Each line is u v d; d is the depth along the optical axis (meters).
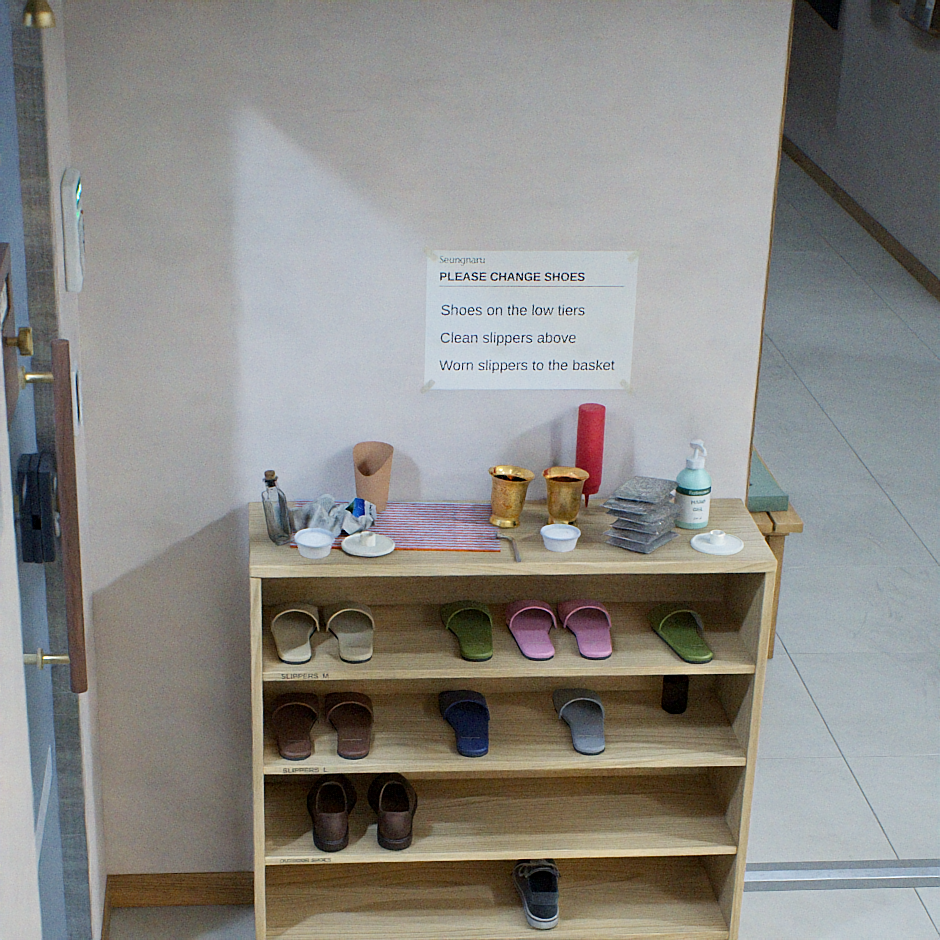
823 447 7.410
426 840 4.349
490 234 4.078
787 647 5.945
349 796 4.432
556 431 4.267
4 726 2.706
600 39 3.935
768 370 8.162
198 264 4.052
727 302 4.180
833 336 8.579
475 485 4.302
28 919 2.961
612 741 4.318
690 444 4.156
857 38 10.216
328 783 4.421
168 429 4.192
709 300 4.175
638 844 4.358
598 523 4.216
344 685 4.463
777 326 8.680
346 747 4.228
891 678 5.788
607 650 4.183
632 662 4.176
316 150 3.978
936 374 8.176
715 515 4.272
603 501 4.322
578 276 4.129
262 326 4.117
